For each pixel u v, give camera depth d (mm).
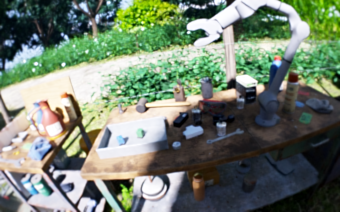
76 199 854
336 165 837
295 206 934
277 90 637
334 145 711
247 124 732
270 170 1057
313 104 731
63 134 878
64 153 1156
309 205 885
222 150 609
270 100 630
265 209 1011
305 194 990
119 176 579
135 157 646
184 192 1049
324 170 785
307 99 823
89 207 1062
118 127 829
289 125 653
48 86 1015
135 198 1043
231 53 1163
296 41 535
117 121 954
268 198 853
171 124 844
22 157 681
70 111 1019
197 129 732
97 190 1285
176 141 709
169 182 1152
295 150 649
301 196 990
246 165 1165
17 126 932
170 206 957
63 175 1055
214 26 582
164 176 1214
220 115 798
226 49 1164
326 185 967
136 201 1018
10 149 753
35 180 799
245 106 890
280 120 704
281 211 945
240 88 947
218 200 940
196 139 701
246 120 764
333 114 627
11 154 706
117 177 581
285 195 828
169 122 864
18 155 698
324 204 823
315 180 832
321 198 886
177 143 675
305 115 686
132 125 833
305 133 575
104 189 653
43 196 850
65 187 907
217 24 586
